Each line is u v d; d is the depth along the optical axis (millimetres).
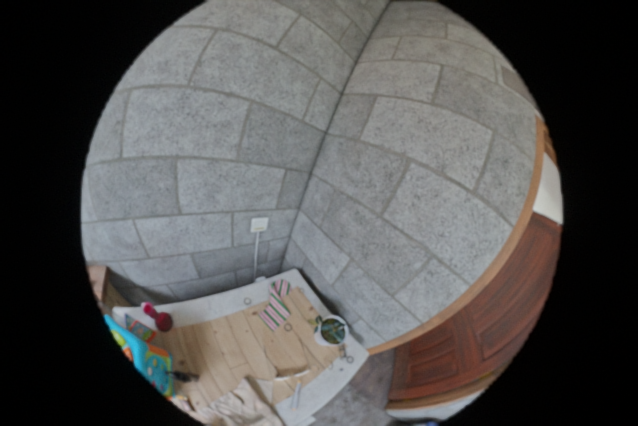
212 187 389
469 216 233
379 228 441
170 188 273
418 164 332
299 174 633
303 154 580
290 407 123
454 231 266
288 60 276
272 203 623
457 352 309
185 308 266
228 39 116
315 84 397
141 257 227
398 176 381
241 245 626
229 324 320
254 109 337
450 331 527
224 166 383
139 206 192
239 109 307
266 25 132
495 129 125
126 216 149
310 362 302
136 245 202
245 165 436
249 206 544
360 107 440
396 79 309
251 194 520
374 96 390
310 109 461
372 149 434
